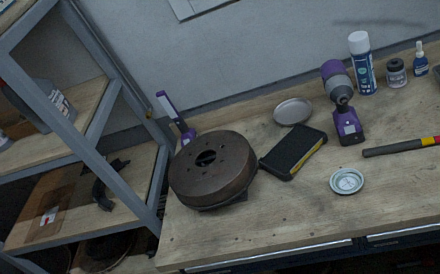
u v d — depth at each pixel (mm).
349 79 1045
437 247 1542
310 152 1199
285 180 1171
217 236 1138
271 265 1182
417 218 931
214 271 1219
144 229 1823
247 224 1125
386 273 1567
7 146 1258
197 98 1473
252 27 1257
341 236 998
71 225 1433
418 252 1544
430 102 1182
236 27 1259
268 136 1376
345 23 1236
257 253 1074
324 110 1356
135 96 1455
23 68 1402
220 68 1373
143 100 1449
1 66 882
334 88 1025
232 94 1454
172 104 1401
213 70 1380
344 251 1106
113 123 1579
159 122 1567
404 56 1294
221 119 1521
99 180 1502
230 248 1088
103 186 1485
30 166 1131
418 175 1014
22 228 1550
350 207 1027
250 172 1139
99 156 1127
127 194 1212
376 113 1242
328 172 1144
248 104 1463
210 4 1193
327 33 1263
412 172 1028
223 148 1191
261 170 1265
